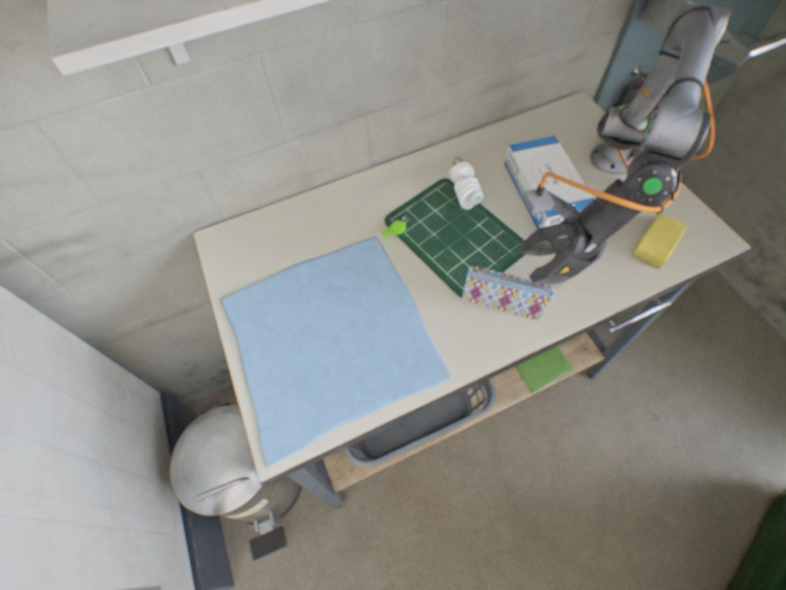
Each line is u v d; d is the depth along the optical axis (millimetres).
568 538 1478
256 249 1057
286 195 1135
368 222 1083
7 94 717
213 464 1201
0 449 752
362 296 975
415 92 1056
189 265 1182
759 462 1569
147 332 1321
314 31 846
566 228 756
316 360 904
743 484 1536
